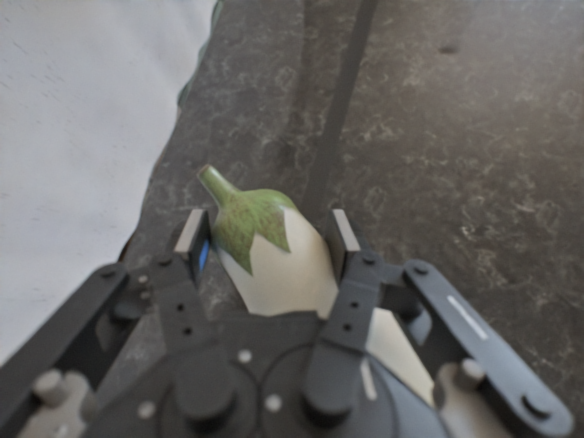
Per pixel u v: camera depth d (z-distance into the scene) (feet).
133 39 1.363
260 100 1.760
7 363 0.238
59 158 1.126
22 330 1.176
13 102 0.938
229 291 1.525
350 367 0.216
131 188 1.571
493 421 0.231
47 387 0.222
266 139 1.699
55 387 0.226
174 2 1.546
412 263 0.362
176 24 1.582
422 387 0.413
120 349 0.333
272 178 1.642
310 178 1.621
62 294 1.298
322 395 0.198
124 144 1.456
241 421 0.208
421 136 1.619
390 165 1.598
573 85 1.605
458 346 0.269
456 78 1.678
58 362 0.245
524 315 1.375
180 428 0.203
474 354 0.254
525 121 1.585
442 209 1.520
